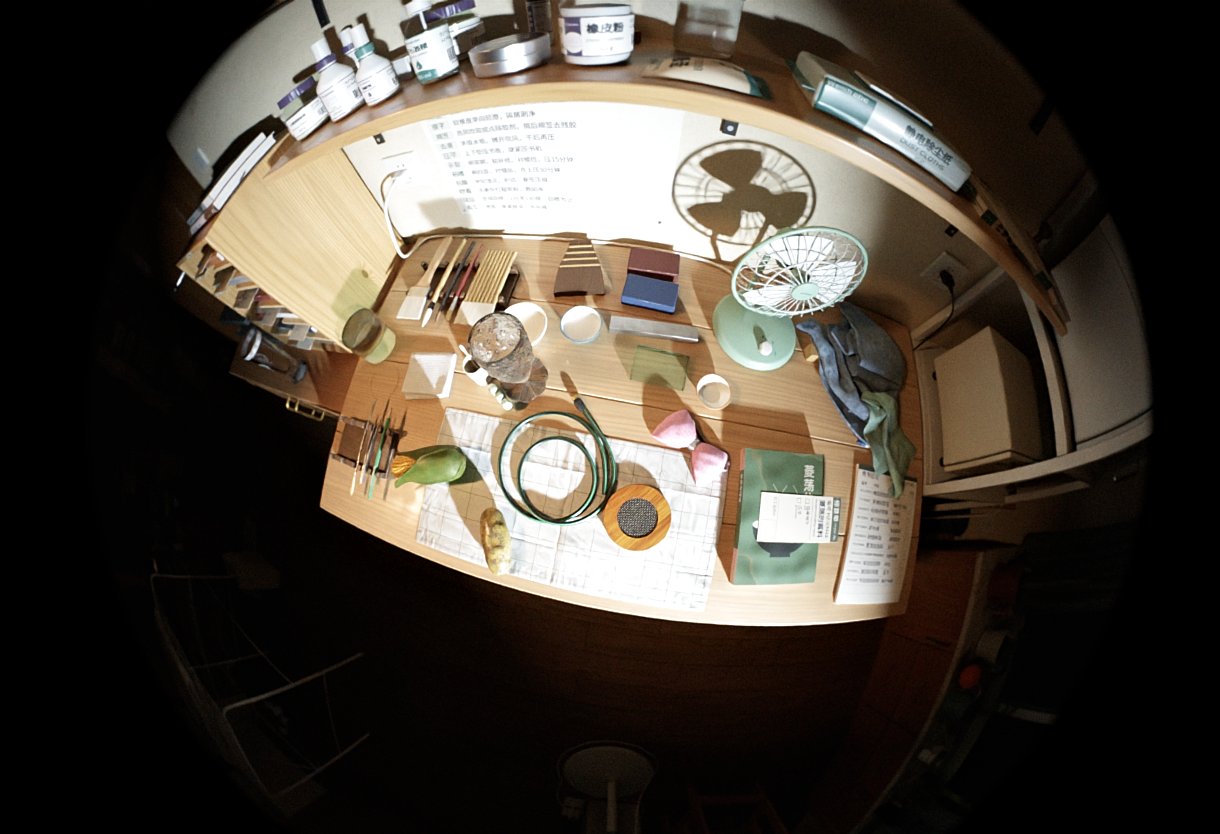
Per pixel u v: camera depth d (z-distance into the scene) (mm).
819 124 151
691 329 538
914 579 932
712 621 432
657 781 849
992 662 368
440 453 439
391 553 1128
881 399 480
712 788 818
